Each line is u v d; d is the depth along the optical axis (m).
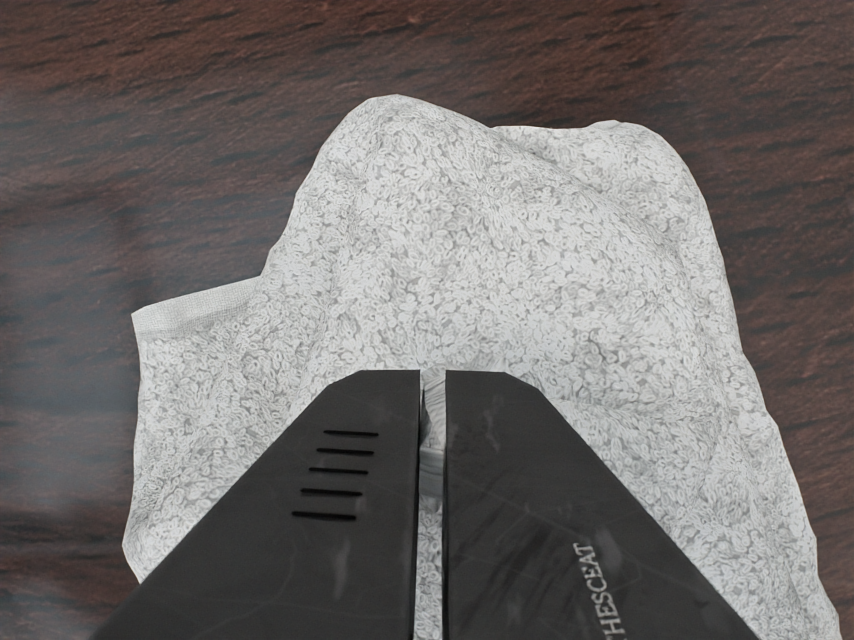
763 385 0.196
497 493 0.083
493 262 0.158
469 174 0.161
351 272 0.163
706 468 0.148
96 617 0.184
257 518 0.078
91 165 0.205
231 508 0.080
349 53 0.212
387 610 0.067
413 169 0.159
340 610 0.067
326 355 0.161
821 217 0.205
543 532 0.077
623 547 0.075
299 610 0.067
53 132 0.207
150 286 0.199
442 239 0.159
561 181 0.165
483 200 0.160
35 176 0.205
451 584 0.070
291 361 0.174
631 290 0.155
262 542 0.075
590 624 0.066
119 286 0.199
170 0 0.215
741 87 0.211
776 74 0.212
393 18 0.214
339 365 0.159
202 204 0.204
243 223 0.203
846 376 0.197
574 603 0.068
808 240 0.203
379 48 0.212
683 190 0.180
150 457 0.182
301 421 0.096
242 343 0.173
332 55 0.212
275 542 0.075
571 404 0.144
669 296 0.153
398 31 0.214
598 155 0.177
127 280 0.200
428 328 0.158
